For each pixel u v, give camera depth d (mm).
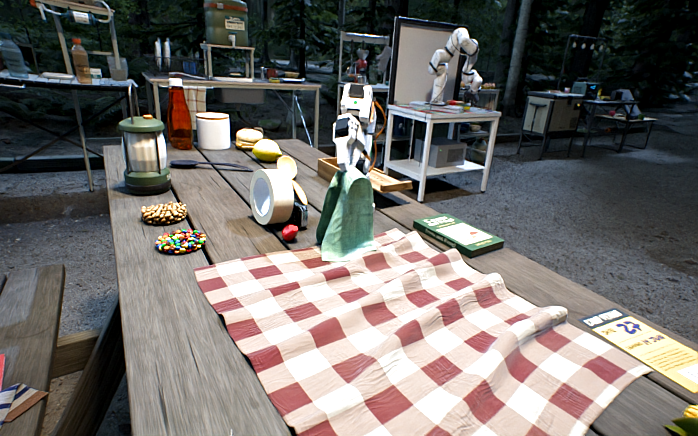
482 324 631
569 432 461
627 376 554
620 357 589
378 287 709
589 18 9938
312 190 1182
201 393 474
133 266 721
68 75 2766
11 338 1021
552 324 633
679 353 613
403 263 800
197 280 691
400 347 553
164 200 1022
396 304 664
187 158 1397
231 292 665
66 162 3645
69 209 2906
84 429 1125
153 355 525
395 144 4465
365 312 627
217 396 471
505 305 690
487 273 792
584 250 2902
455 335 604
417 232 953
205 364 516
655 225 3491
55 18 2799
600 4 9777
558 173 4956
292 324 599
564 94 5472
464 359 558
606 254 2867
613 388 531
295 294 664
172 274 706
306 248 829
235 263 752
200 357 527
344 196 782
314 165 1442
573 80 10383
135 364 509
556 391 518
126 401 1431
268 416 451
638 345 620
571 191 4270
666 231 3363
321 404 467
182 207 922
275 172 892
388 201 1141
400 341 557
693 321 2180
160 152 1037
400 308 657
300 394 481
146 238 824
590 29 9964
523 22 8306
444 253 793
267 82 3247
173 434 423
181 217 911
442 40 3872
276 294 657
